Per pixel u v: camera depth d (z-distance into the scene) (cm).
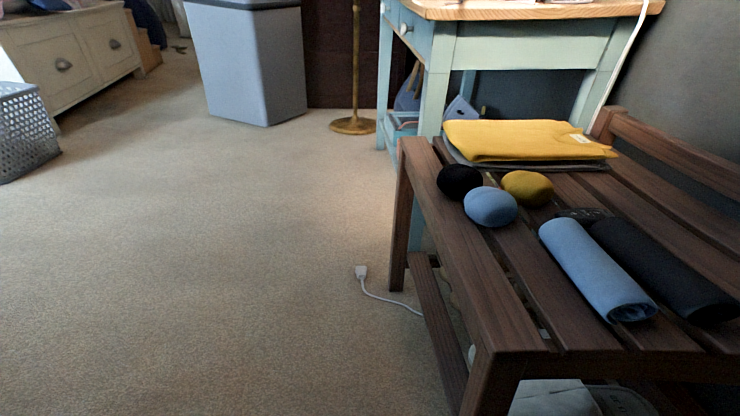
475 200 59.6
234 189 164.4
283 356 97.1
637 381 79.8
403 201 97.6
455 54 91.3
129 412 86.2
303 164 186.2
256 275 120.7
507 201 58.5
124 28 273.6
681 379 47.1
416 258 108.2
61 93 207.8
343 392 89.7
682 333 44.8
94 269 122.0
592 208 63.9
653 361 45.2
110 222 142.5
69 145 194.8
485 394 45.8
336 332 103.3
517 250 55.9
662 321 46.1
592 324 45.1
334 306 110.8
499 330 43.8
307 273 121.9
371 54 238.8
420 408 87.3
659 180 75.0
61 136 203.1
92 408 87.2
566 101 120.2
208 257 127.4
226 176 173.8
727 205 75.3
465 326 89.1
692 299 44.5
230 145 201.8
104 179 168.3
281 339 101.2
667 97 86.7
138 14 350.5
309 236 138.0
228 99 222.3
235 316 107.2
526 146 77.8
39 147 178.3
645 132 80.1
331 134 218.9
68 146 193.8
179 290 115.0
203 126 222.2
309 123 232.1
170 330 103.2
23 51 190.3
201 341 100.4
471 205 59.7
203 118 232.6
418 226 119.0
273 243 134.2
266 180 171.8
